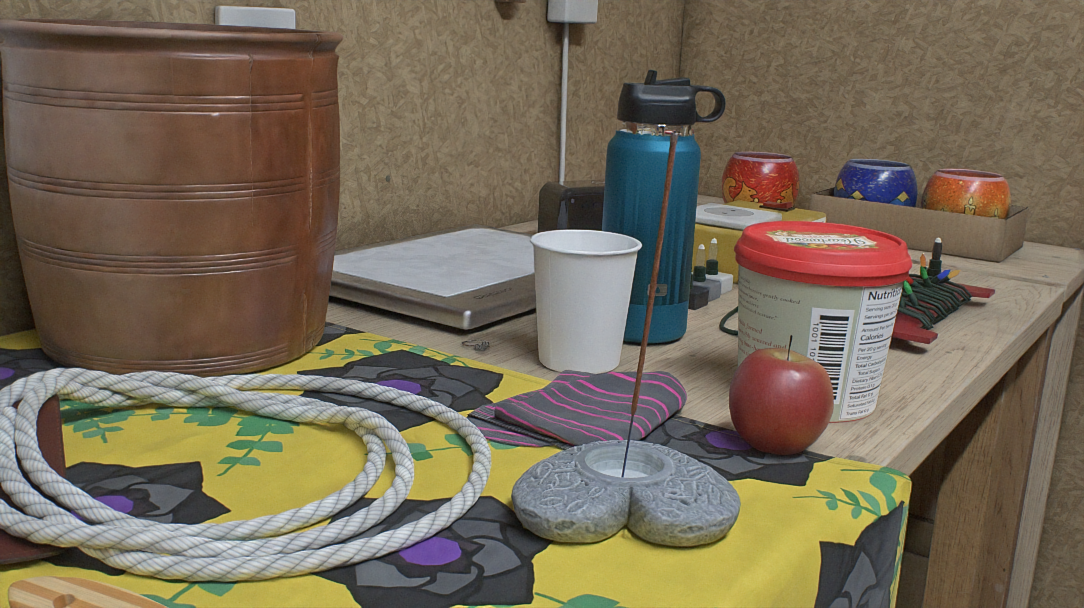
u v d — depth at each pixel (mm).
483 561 497
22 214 692
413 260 992
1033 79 1326
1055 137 1324
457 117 1191
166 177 657
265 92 677
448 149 1188
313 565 475
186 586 464
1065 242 1339
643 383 701
